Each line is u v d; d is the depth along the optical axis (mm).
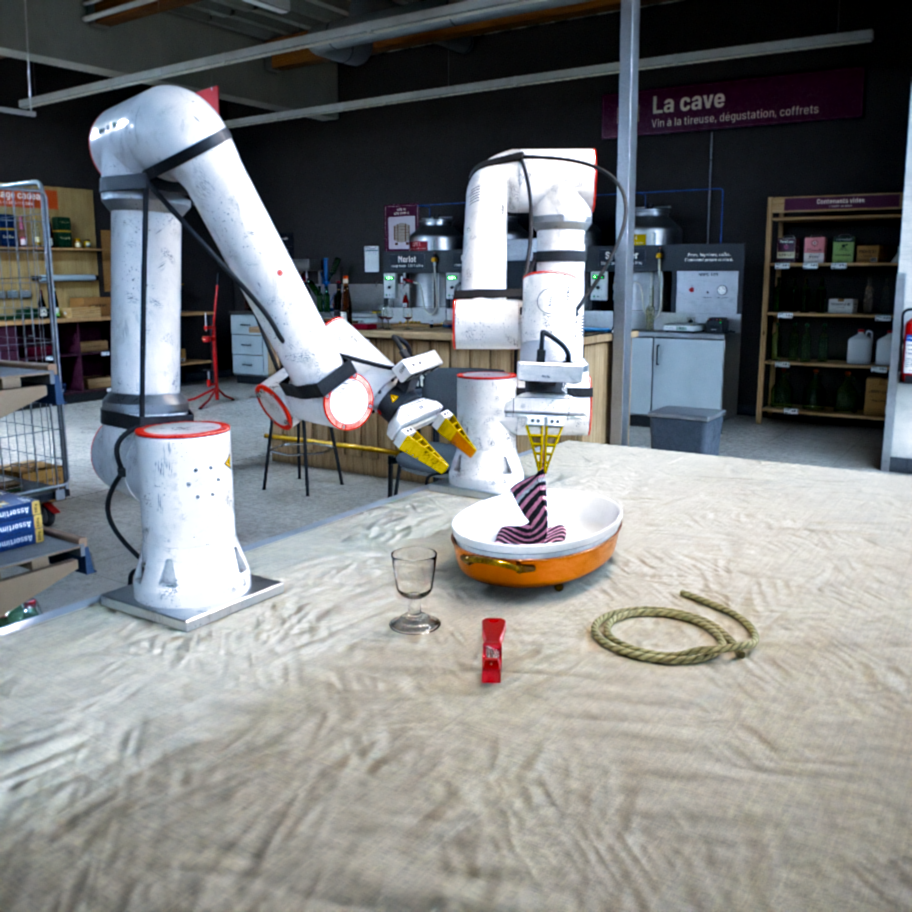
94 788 709
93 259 9907
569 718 827
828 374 7782
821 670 923
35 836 645
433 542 1391
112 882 596
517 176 1595
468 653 975
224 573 1092
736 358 7405
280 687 893
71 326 9239
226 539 1105
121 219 1130
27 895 580
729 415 7397
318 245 10794
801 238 7721
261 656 967
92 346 9598
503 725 815
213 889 590
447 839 646
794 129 7601
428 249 9166
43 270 9411
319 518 4707
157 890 588
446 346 5238
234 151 1061
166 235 1147
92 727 809
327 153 10489
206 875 604
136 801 692
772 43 6639
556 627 1047
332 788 713
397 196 10032
